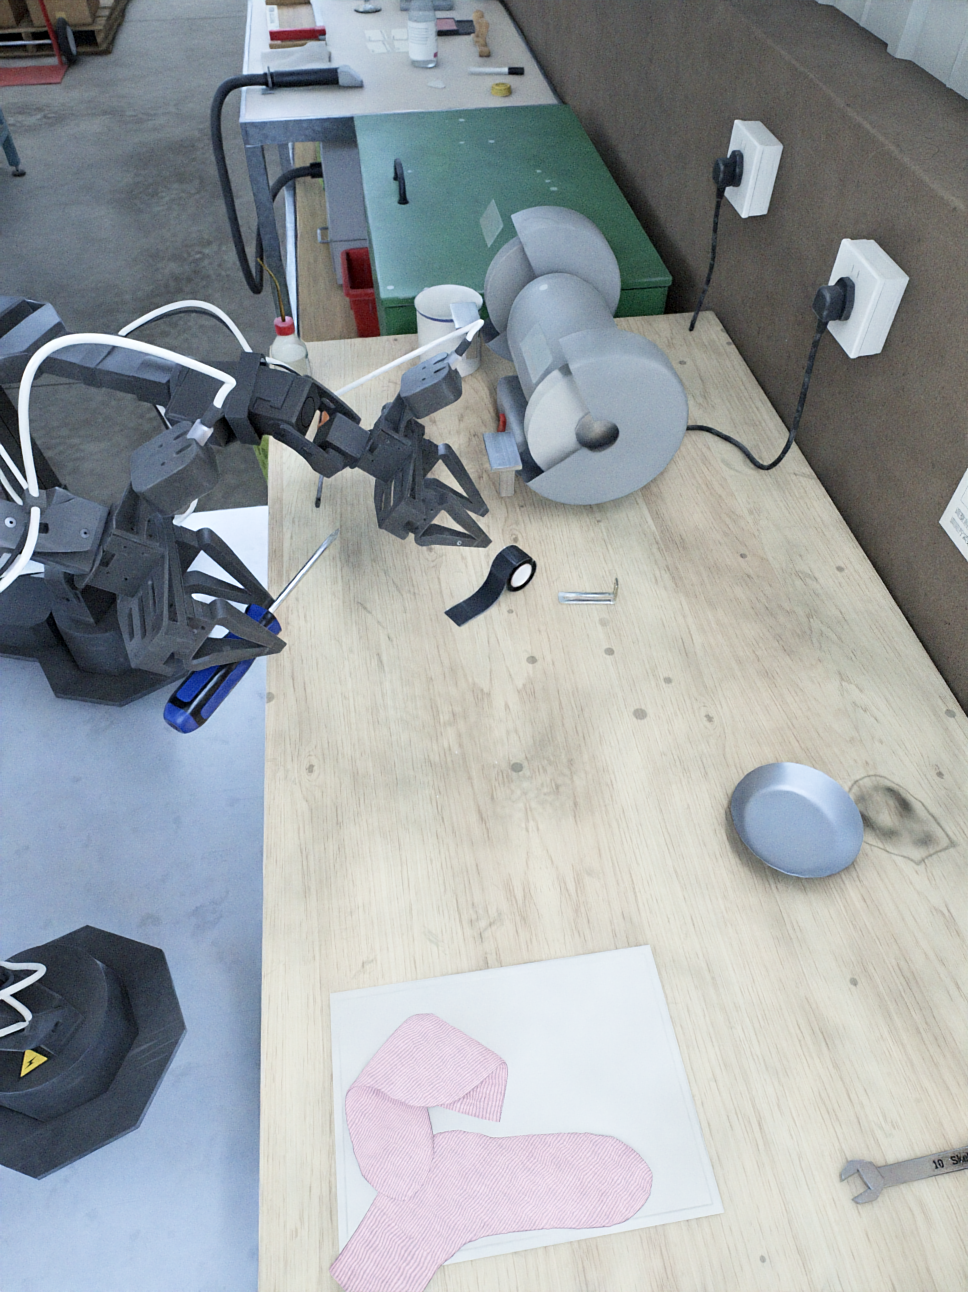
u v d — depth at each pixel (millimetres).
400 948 680
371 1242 552
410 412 744
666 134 1430
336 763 789
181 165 3757
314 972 668
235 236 2308
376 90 2085
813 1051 632
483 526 996
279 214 3452
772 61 1060
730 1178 580
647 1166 580
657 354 860
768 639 887
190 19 5120
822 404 1035
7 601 1099
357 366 1208
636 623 901
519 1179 571
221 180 2203
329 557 962
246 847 939
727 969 670
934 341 820
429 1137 586
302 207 3037
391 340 1252
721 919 696
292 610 911
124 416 2576
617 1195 569
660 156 1468
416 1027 627
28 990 703
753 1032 640
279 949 679
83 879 915
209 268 3163
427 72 2169
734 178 1101
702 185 1309
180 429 548
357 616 906
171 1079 790
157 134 3981
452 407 1146
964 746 804
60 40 4453
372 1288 536
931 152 842
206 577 665
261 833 950
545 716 824
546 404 878
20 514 521
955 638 839
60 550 537
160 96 4296
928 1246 556
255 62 2214
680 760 793
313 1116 603
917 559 884
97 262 3190
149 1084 779
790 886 714
